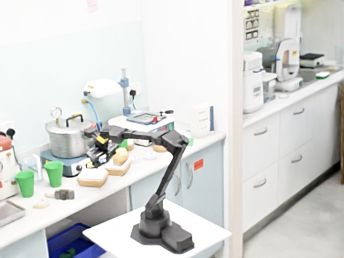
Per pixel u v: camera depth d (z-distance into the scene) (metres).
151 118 2.859
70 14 2.705
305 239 3.451
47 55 2.638
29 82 2.587
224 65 2.794
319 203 3.917
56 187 2.328
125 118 2.910
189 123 3.089
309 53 4.437
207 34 2.811
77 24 2.752
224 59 2.783
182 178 2.718
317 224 3.627
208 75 2.888
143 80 3.214
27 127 2.630
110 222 2.178
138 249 1.968
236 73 2.803
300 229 3.575
